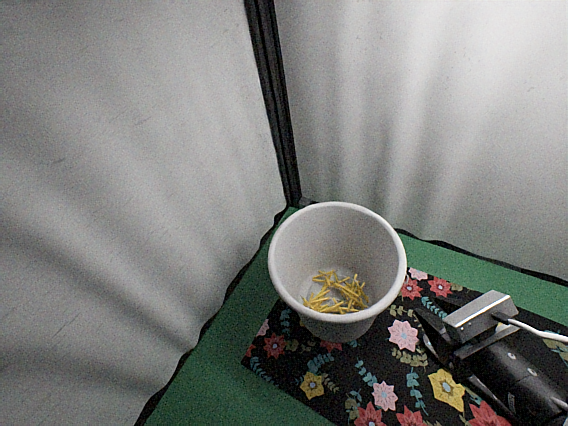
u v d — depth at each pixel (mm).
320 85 738
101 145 445
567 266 783
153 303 632
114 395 642
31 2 362
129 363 626
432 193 797
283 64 751
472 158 687
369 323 692
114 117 459
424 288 835
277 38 679
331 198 1049
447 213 839
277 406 697
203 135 630
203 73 590
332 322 544
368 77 666
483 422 645
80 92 406
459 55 546
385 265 707
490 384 387
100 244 494
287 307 850
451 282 836
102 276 503
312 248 831
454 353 396
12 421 498
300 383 719
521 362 383
